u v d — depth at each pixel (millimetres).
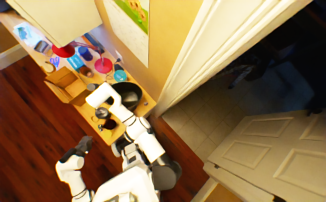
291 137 1159
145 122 638
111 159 1708
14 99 1706
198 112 2020
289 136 1183
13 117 1659
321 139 970
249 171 1177
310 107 2336
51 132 1681
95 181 1629
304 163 912
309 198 741
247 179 1124
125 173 566
